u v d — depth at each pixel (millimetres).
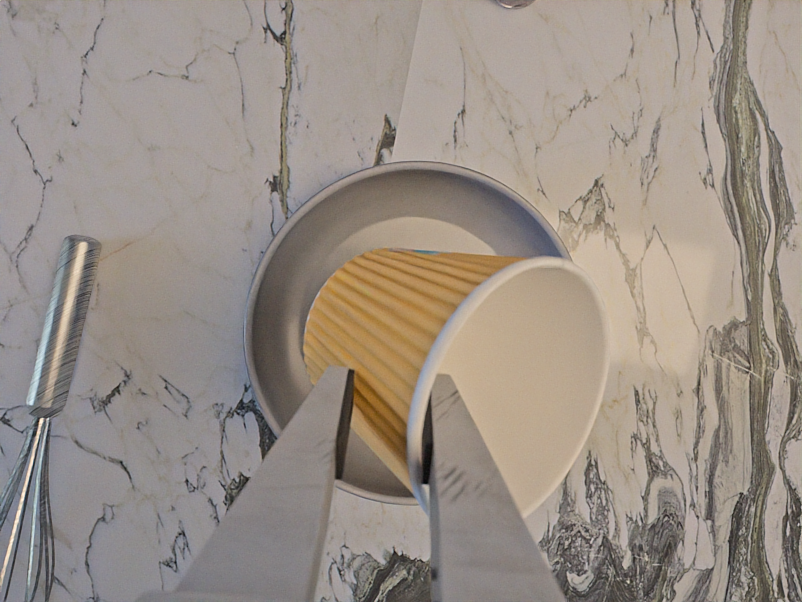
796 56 412
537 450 211
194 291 379
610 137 402
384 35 382
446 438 150
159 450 382
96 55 365
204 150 375
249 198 379
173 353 380
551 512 413
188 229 376
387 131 386
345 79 381
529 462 209
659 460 419
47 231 368
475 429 154
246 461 389
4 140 362
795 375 426
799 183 418
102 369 376
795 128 415
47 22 361
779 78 412
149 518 384
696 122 407
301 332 377
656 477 419
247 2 372
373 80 383
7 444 373
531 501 197
